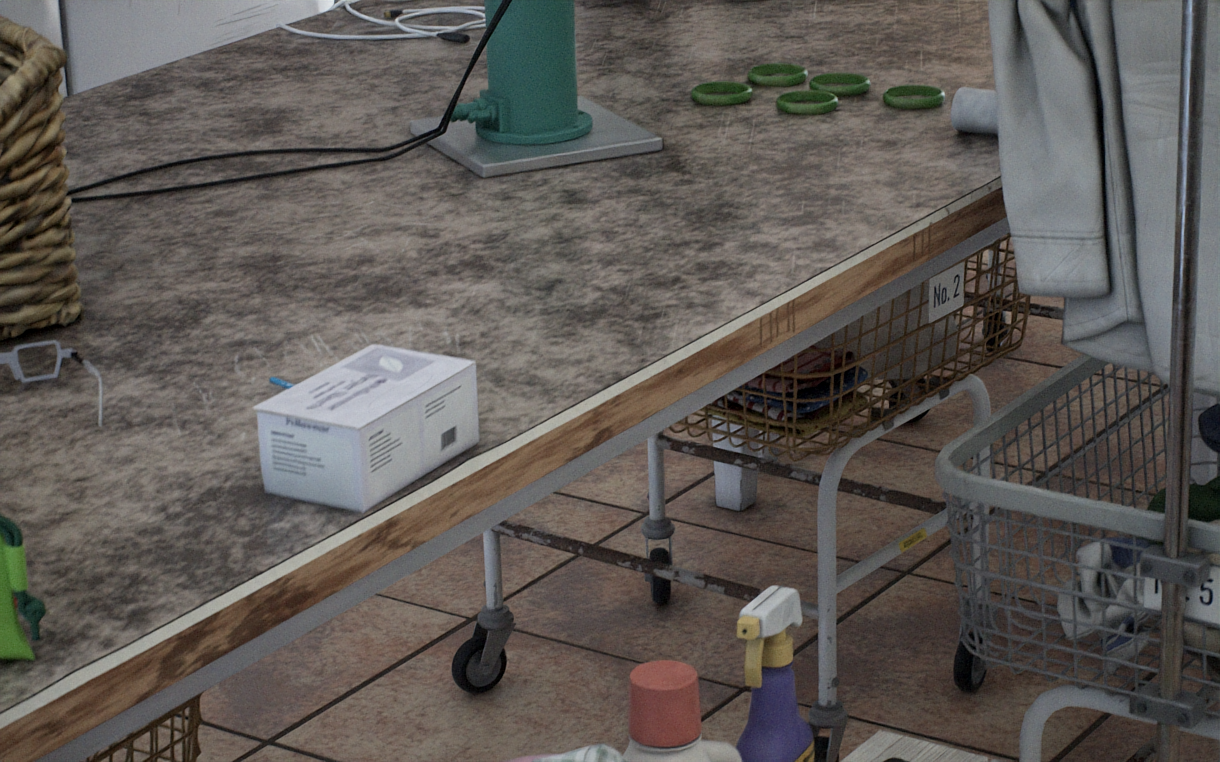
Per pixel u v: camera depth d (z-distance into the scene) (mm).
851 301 2908
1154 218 2894
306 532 2302
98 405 2572
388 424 2345
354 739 3969
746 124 3353
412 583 4436
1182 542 2823
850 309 3146
